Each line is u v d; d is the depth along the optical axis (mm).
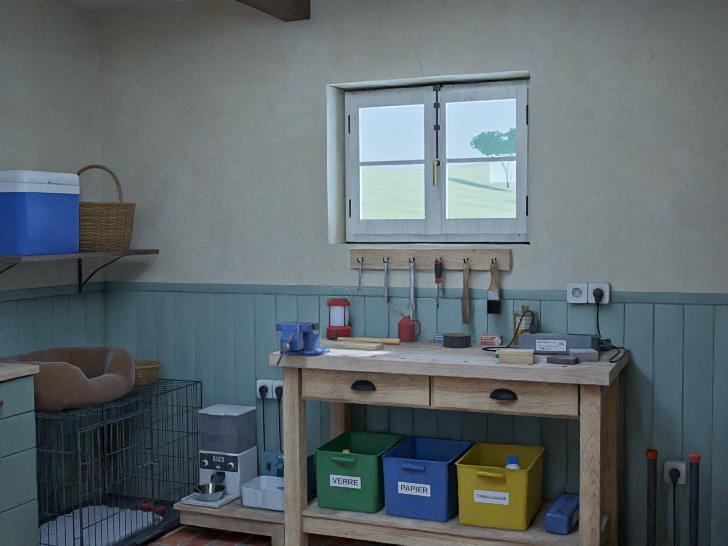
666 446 3599
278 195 4206
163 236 4456
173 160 4413
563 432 3752
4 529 3322
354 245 4074
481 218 4000
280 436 4199
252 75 4224
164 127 4421
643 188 3590
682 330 3553
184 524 4222
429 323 3949
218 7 4275
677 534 3600
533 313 3518
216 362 4369
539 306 3762
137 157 4492
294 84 4144
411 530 3454
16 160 4039
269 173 4217
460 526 3422
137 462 4578
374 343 3693
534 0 3713
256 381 4291
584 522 3180
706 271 3515
